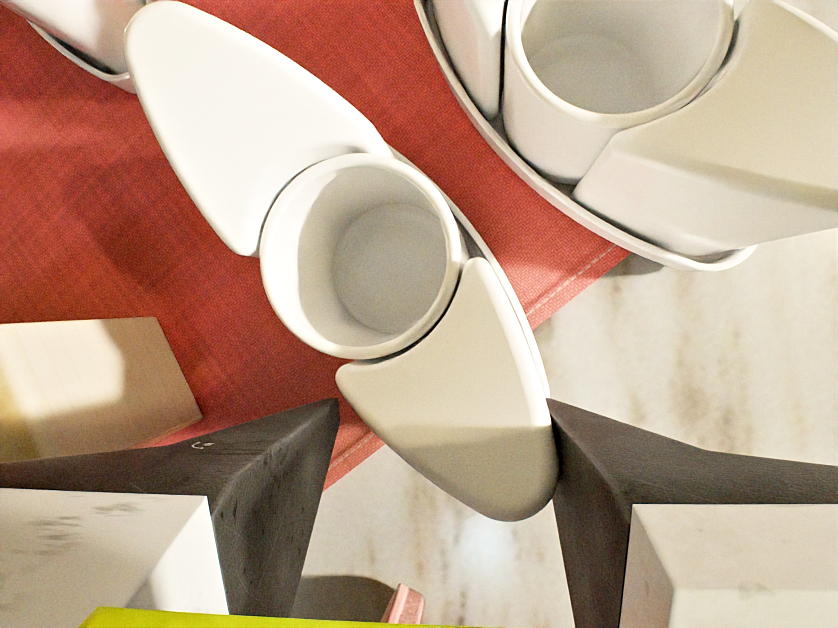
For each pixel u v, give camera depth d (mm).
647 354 167
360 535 183
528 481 87
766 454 162
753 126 89
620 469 64
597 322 169
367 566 183
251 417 185
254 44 100
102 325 157
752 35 95
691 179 94
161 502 56
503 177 169
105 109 192
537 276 168
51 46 195
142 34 97
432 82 172
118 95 191
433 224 162
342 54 177
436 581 179
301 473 90
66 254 196
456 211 155
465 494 91
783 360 161
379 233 166
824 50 87
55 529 52
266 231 117
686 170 93
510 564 175
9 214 200
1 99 199
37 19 142
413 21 173
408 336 113
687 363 165
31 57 197
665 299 166
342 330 137
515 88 118
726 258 148
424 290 164
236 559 63
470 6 105
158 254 189
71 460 71
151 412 159
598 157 117
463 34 122
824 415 159
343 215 152
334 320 142
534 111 116
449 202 155
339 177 122
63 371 136
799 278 159
